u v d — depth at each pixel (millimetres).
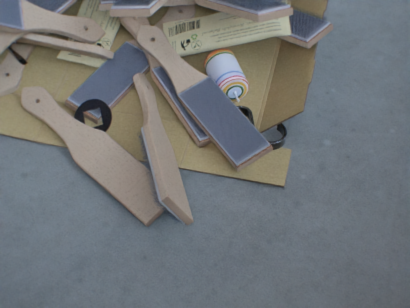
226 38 1057
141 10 975
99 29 1096
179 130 1023
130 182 950
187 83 1029
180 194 903
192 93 1017
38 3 1065
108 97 1034
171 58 1053
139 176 951
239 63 1102
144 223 924
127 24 1107
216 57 1052
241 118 989
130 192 944
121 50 1086
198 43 1066
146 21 1115
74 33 1063
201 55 1111
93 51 1051
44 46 1113
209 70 1054
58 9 1072
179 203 881
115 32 1122
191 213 899
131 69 1070
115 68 1067
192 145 1008
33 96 1033
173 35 1085
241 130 980
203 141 995
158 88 1069
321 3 1110
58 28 1048
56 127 1005
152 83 1075
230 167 986
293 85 1028
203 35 1068
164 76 1049
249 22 1057
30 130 1016
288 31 1046
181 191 912
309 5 1132
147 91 1030
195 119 1002
